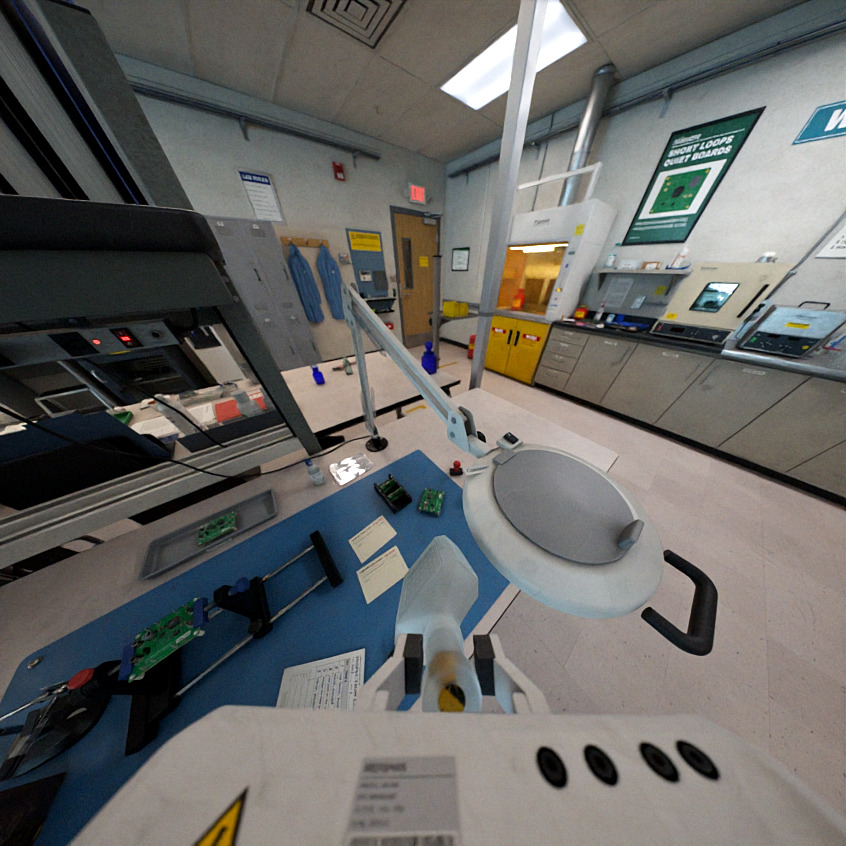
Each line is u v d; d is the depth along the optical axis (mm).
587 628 971
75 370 1807
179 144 1795
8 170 303
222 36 1380
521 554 173
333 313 3230
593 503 204
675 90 1563
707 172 1611
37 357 305
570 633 957
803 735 735
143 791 53
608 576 159
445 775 56
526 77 572
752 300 1413
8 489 485
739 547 1262
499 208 758
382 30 1356
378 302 3595
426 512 572
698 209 1712
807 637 942
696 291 1610
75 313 192
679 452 1938
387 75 1701
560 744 62
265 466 1761
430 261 3778
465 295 3902
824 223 1370
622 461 1838
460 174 3011
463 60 1573
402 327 4133
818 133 1267
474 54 1523
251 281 2246
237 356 2819
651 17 1266
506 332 2913
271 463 1788
